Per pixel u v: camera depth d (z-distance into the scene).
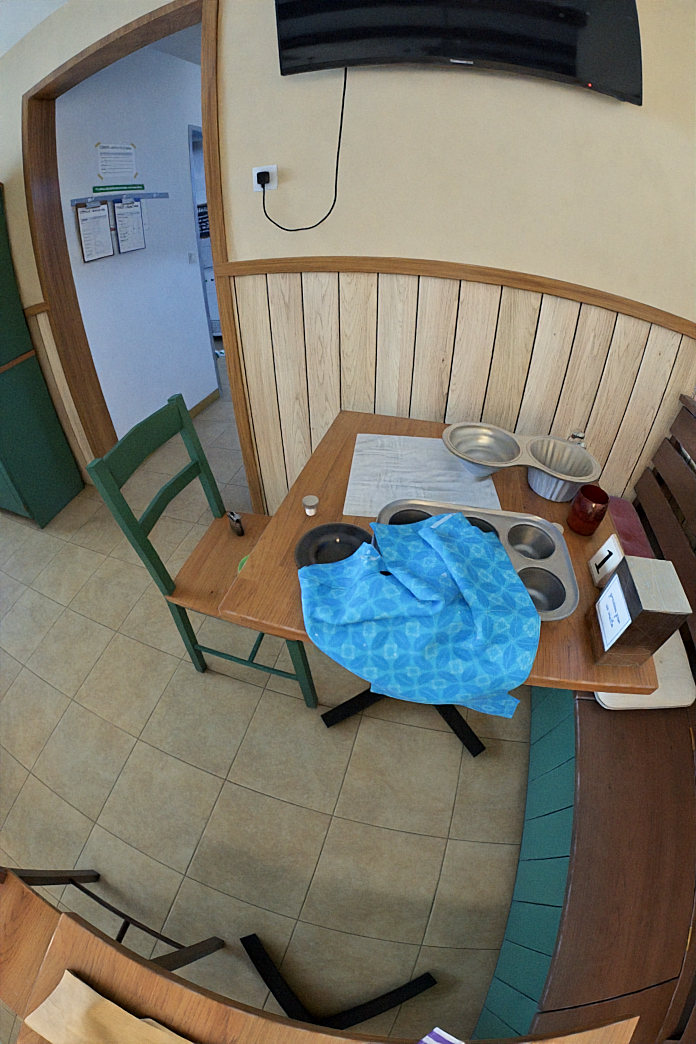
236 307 1.187
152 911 0.595
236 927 0.599
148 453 0.864
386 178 0.812
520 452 0.739
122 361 1.897
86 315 1.547
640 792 0.504
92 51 0.477
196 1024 0.122
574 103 0.495
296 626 0.540
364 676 0.518
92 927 0.202
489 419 1.213
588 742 0.617
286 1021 0.147
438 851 0.779
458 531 0.605
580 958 0.267
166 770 0.949
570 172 0.646
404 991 0.436
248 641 1.329
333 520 0.713
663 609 0.367
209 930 0.581
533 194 0.728
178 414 0.930
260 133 0.770
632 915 0.302
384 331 1.124
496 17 0.326
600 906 0.344
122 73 0.911
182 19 0.471
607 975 0.212
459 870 0.727
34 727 0.975
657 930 0.249
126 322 1.836
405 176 0.796
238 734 1.062
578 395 1.059
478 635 0.476
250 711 1.125
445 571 0.532
